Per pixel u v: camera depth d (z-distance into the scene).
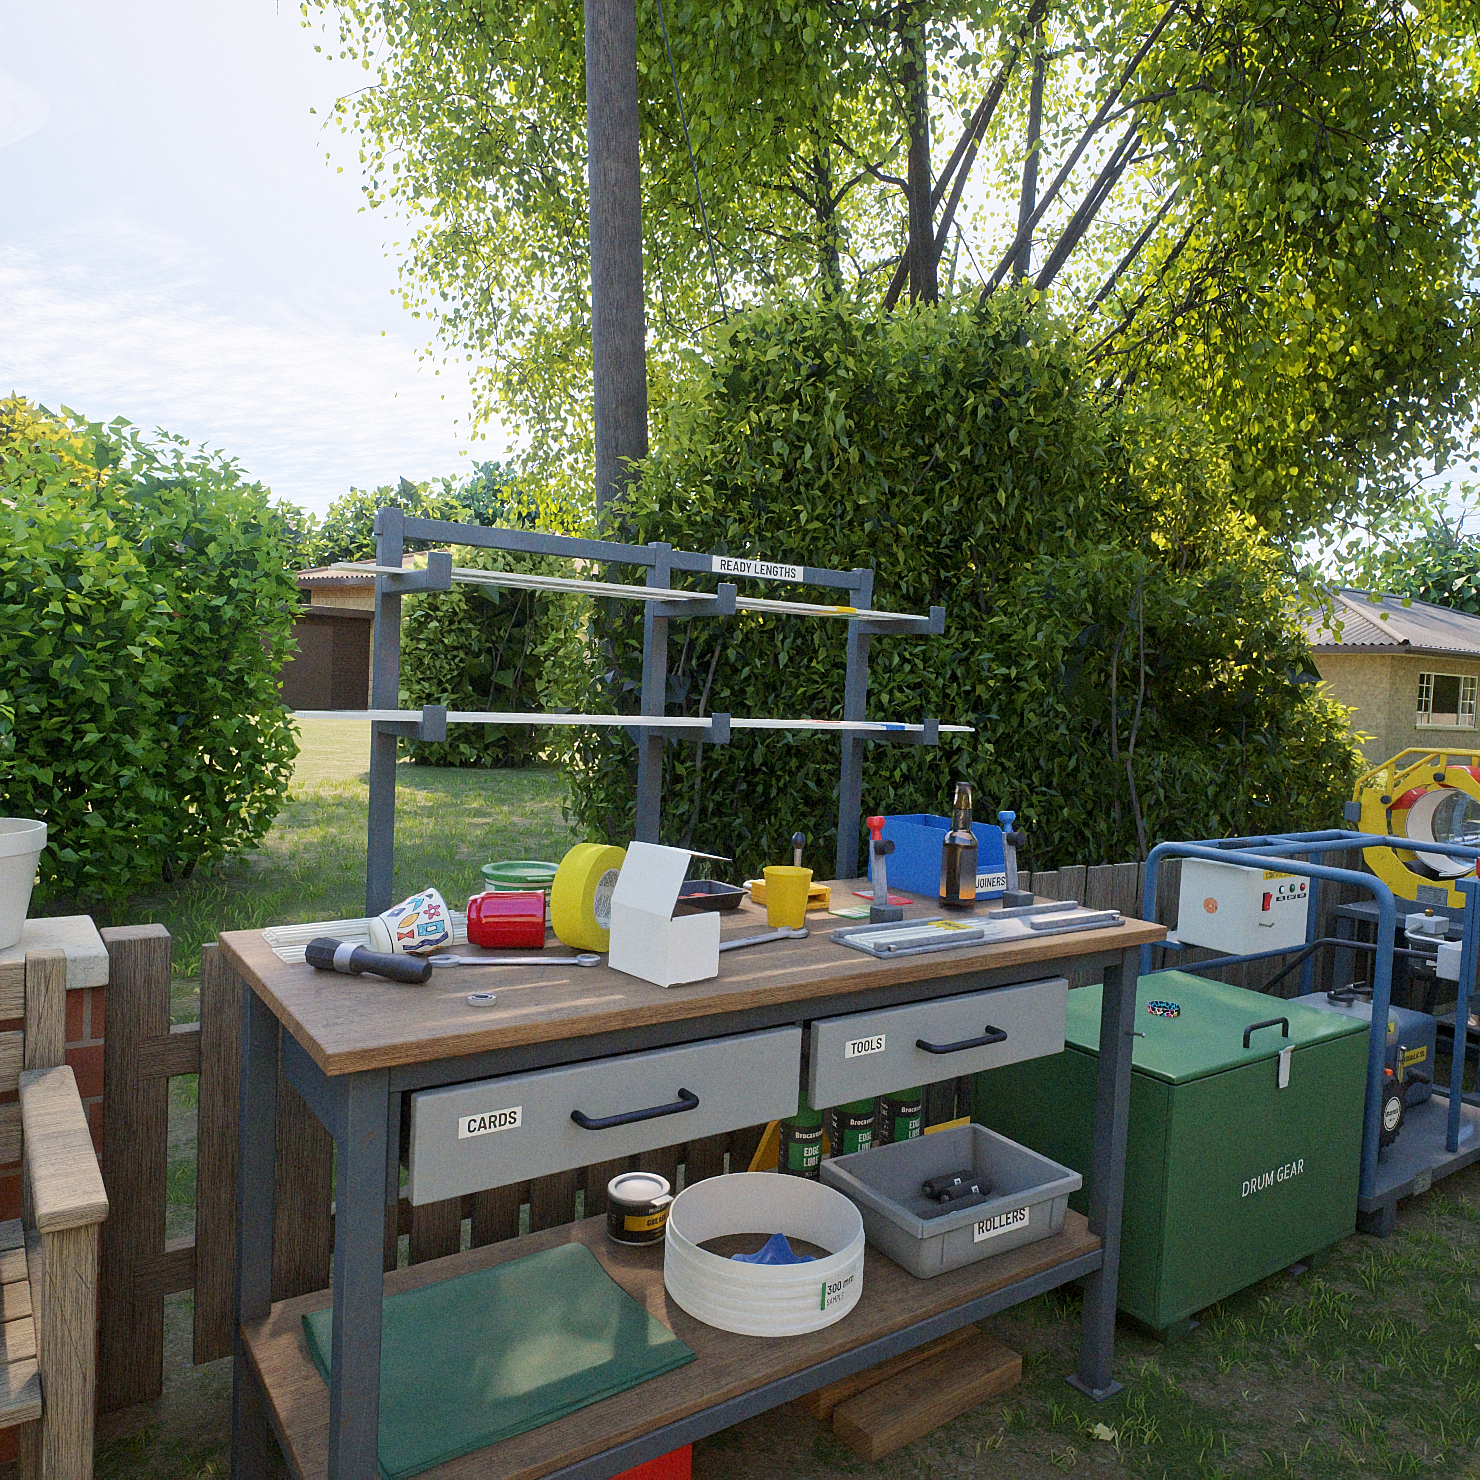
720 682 5.069
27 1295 1.271
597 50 5.557
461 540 1.666
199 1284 1.758
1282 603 5.860
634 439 5.626
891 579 5.236
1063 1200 1.856
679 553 1.889
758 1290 1.532
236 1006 1.762
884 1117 2.081
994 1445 1.717
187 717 5.389
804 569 2.046
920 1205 1.937
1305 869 2.546
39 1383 1.121
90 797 4.408
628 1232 1.760
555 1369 1.432
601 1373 1.426
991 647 4.974
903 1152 1.964
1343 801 6.174
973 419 5.331
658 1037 1.316
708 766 5.364
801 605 1.838
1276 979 3.022
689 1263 1.573
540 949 1.493
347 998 1.234
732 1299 1.538
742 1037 1.370
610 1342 1.496
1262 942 2.752
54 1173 1.161
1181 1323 2.038
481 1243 2.033
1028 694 4.940
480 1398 1.367
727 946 1.529
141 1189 1.716
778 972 1.432
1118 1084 1.843
